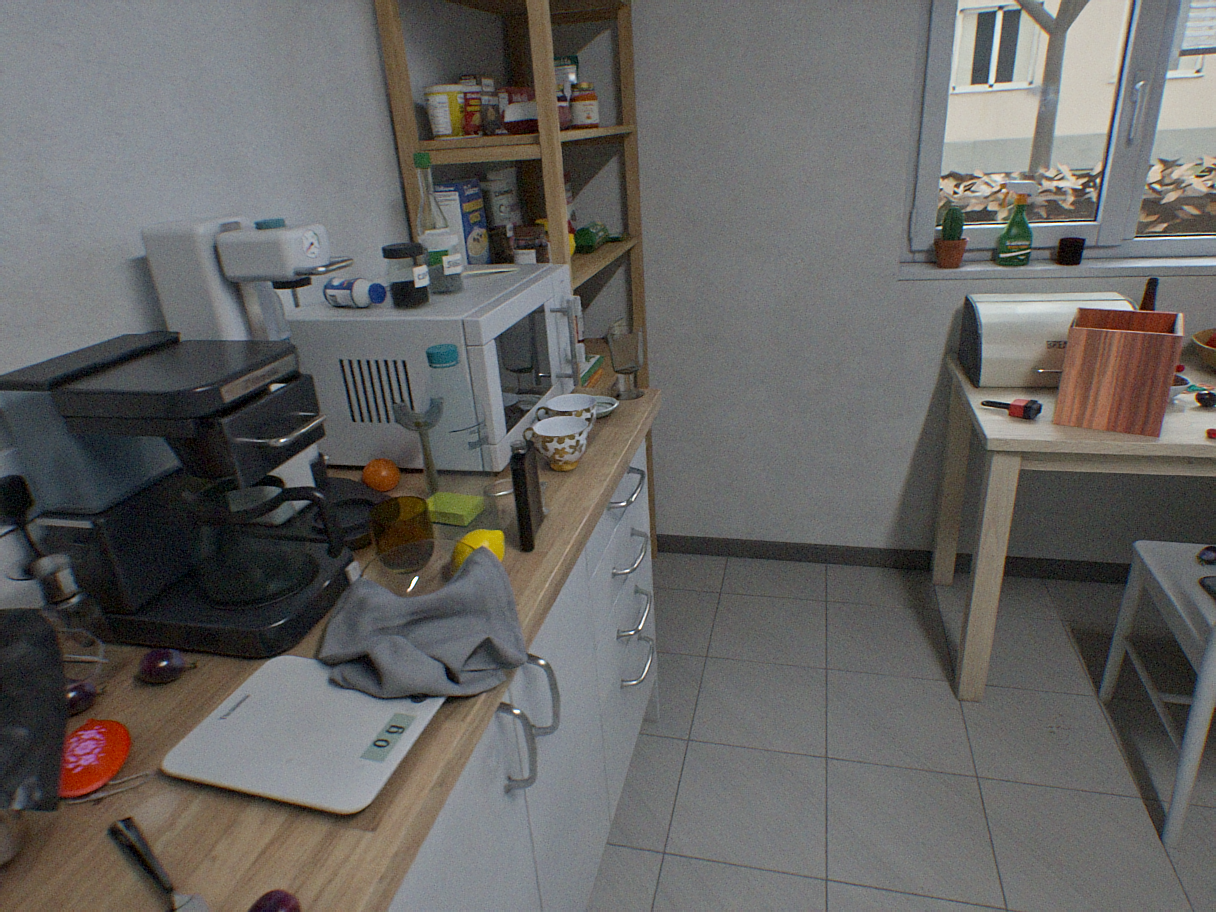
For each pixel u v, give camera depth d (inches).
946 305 88.07
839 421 96.52
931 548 100.41
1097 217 85.45
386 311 49.16
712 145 87.15
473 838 34.83
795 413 97.46
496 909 37.89
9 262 34.43
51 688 23.21
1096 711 76.66
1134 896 58.98
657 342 98.02
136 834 25.65
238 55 47.31
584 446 50.38
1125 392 64.93
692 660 87.80
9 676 23.31
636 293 93.53
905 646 87.61
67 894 24.09
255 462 31.88
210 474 33.14
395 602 33.31
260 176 49.58
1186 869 60.74
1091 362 65.46
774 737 76.23
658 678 85.35
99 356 33.74
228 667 34.05
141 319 41.28
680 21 82.94
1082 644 86.00
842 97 82.20
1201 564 67.04
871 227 86.65
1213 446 62.96
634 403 62.08
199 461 32.69
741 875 62.72
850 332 91.83
